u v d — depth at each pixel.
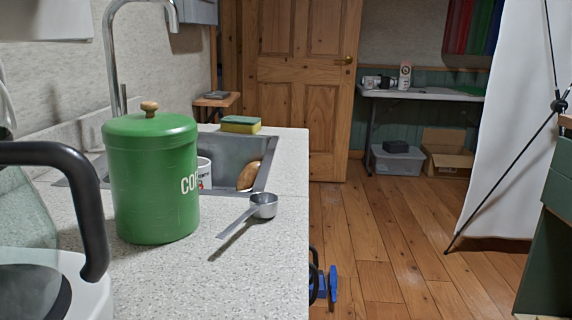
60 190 0.578
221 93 1.719
